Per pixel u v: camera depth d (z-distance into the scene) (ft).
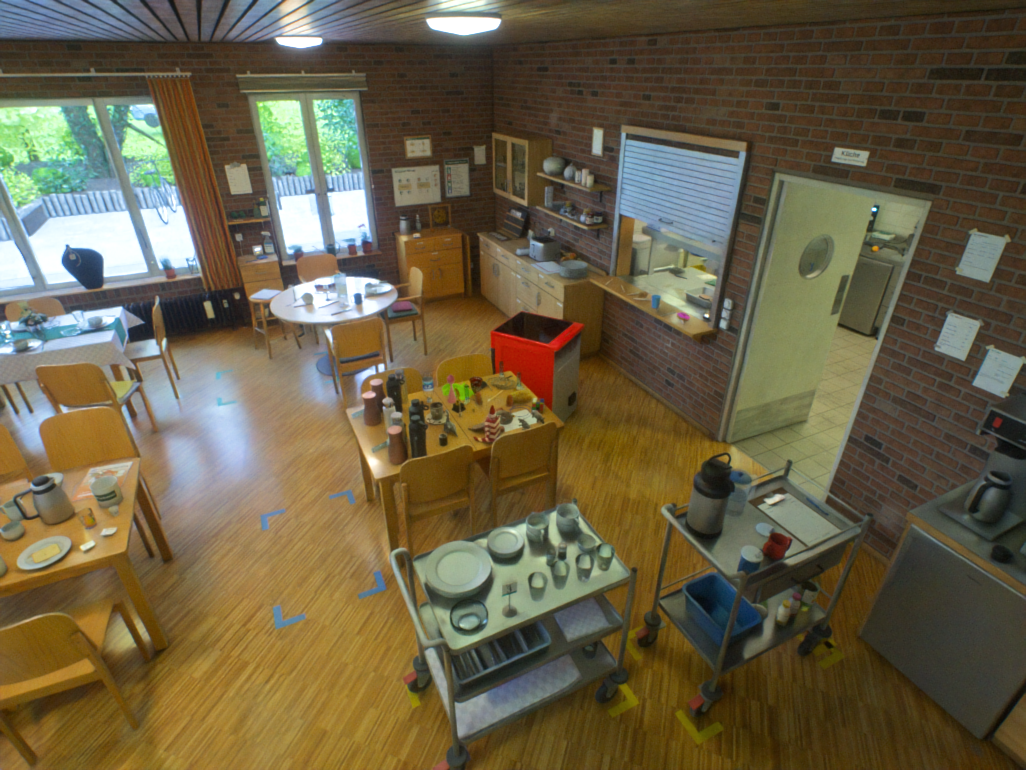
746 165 12.257
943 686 8.620
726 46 12.106
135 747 8.380
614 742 8.422
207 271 20.229
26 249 18.447
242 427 15.772
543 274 18.471
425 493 10.345
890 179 9.698
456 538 12.055
